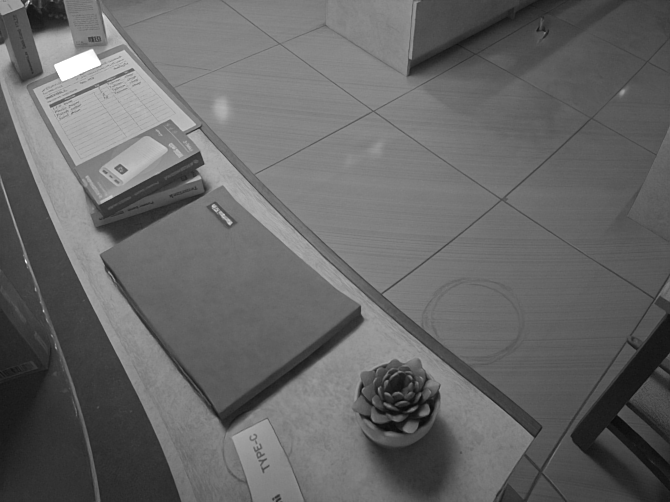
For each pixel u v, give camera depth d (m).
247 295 0.578
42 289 0.564
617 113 2.064
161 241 0.632
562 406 1.067
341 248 1.503
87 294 0.568
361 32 2.376
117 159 0.700
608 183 1.732
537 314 1.302
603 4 2.882
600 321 1.266
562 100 2.136
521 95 2.159
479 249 1.509
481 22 2.453
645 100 2.139
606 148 1.887
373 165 1.805
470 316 1.307
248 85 2.149
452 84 2.210
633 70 2.334
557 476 0.949
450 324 1.286
